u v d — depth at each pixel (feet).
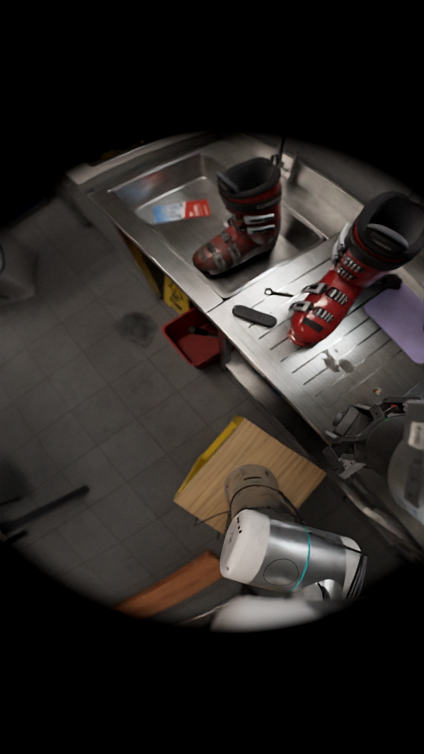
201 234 2.799
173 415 4.844
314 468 2.417
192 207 2.860
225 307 2.218
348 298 1.803
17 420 4.807
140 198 2.764
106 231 4.216
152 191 2.767
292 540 1.102
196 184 2.941
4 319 5.181
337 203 2.314
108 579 4.288
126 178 2.496
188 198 2.897
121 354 5.042
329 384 2.107
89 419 4.823
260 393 4.181
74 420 4.818
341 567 1.031
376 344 2.168
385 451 0.682
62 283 5.319
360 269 1.462
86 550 4.389
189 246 2.770
